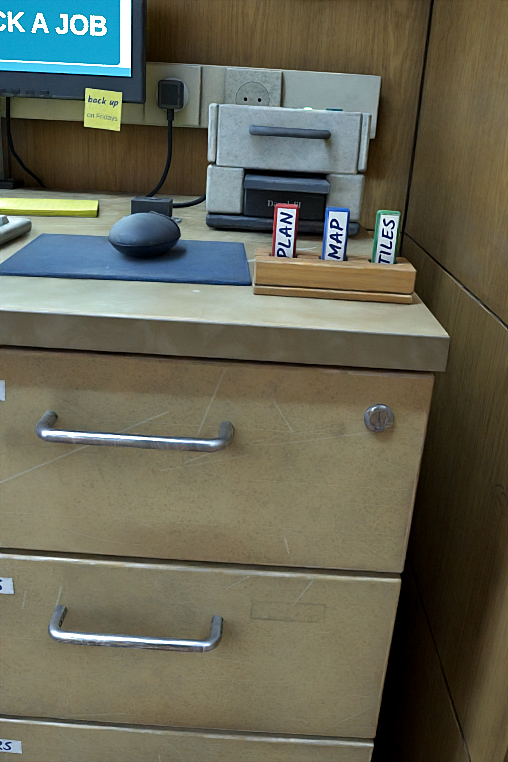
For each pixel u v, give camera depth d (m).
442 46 0.974
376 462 0.529
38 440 0.529
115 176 1.147
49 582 0.575
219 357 0.490
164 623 0.587
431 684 0.832
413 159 1.139
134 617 0.585
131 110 1.068
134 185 1.152
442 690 0.786
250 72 1.037
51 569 0.570
